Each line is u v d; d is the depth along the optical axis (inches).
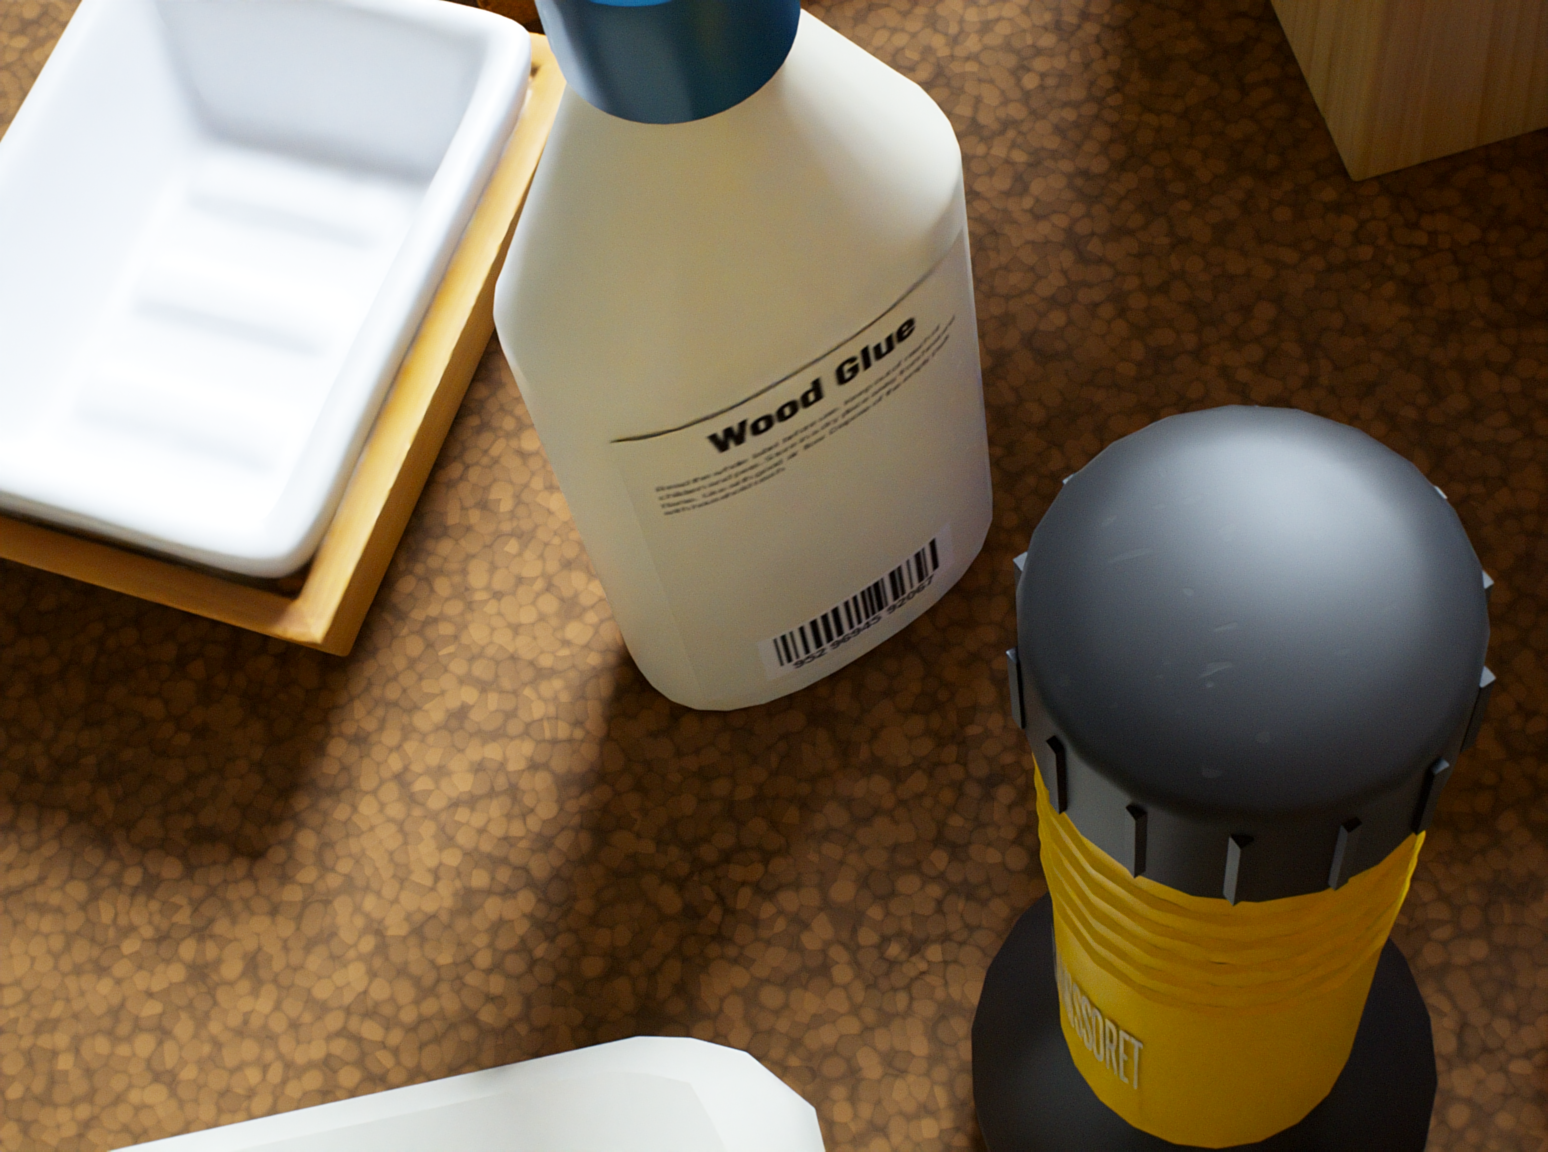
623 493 14.09
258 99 18.46
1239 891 9.39
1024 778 16.52
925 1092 15.69
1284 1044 11.71
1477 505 16.96
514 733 17.14
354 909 16.72
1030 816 16.40
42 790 17.41
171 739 17.45
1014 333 18.02
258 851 16.99
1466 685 8.97
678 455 13.69
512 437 18.18
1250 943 10.22
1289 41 18.75
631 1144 13.77
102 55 17.95
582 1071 14.03
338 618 16.29
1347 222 18.07
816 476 14.54
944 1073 15.72
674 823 16.70
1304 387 17.52
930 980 16.00
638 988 16.22
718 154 12.10
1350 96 17.58
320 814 17.06
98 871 17.08
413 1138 13.94
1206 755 8.88
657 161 12.09
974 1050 14.84
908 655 17.01
